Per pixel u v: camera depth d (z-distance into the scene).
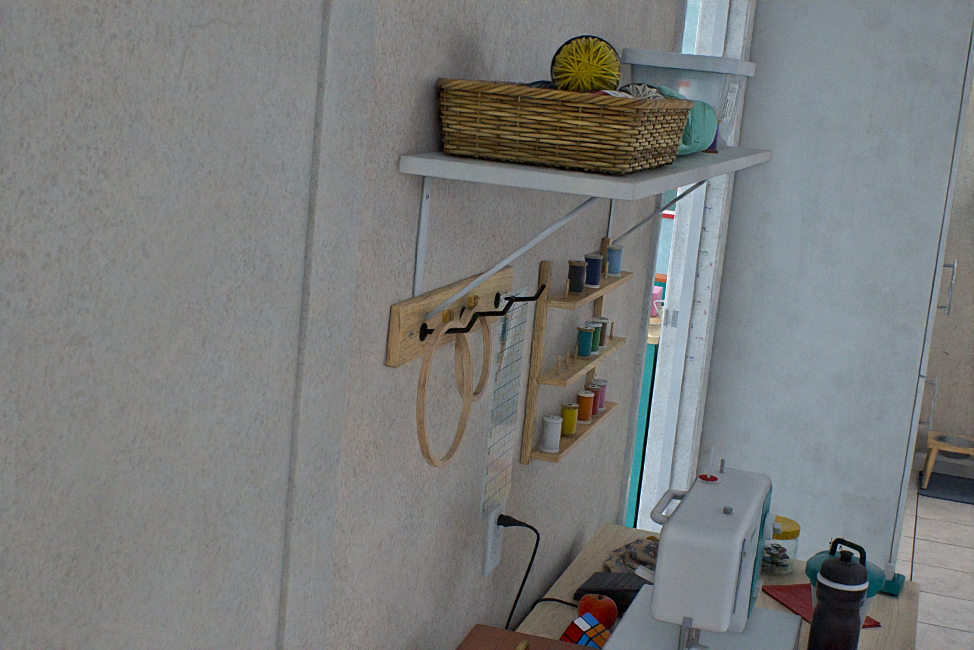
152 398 1.068
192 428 1.136
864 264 3.899
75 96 0.916
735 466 4.097
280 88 1.195
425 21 1.527
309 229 1.287
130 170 0.992
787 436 4.036
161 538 1.114
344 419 1.475
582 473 2.644
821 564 2.179
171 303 1.074
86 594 1.019
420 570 1.796
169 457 1.107
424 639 1.856
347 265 1.393
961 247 6.105
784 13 3.868
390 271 1.539
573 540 2.657
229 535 1.229
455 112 1.539
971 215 6.073
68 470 0.973
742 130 3.950
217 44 1.082
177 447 1.117
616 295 2.698
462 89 1.524
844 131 3.864
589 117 1.490
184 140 1.057
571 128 1.499
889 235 3.867
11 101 0.854
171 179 1.047
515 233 1.980
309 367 1.320
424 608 1.836
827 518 4.035
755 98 3.926
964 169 6.055
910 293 3.872
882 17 3.790
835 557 2.200
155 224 1.035
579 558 2.527
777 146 3.926
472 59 1.694
